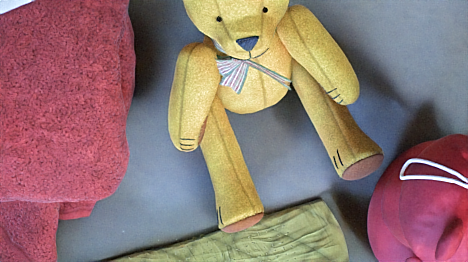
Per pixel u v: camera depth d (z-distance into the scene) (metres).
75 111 0.621
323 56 0.605
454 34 0.686
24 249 0.652
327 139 0.640
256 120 0.681
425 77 0.683
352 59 0.685
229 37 0.552
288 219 0.666
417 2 0.688
